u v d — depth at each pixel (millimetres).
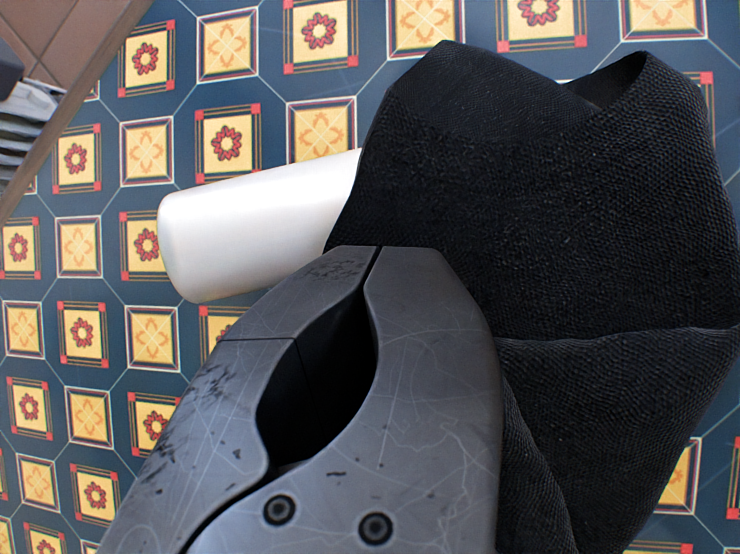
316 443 134
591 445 211
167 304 296
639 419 200
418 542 76
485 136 207
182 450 94
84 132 305
